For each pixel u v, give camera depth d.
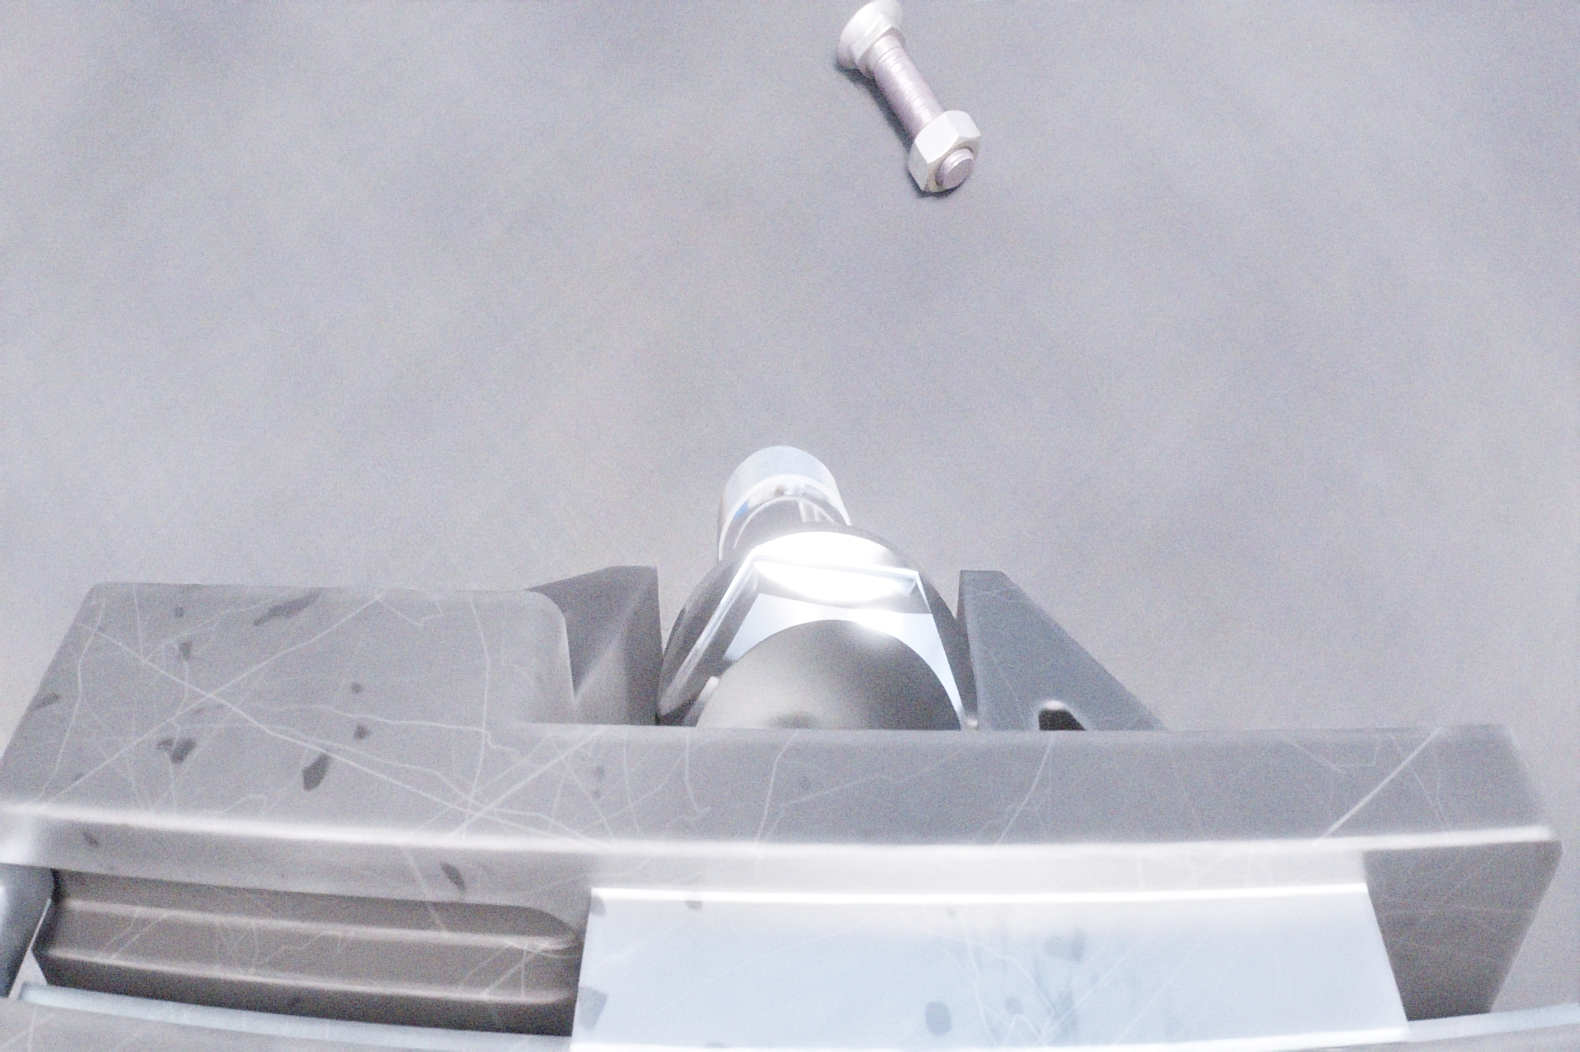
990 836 0.061
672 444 0.390
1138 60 0.460
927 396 0.403
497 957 0.068
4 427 0.374
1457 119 0.468
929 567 0.383
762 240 0.418
